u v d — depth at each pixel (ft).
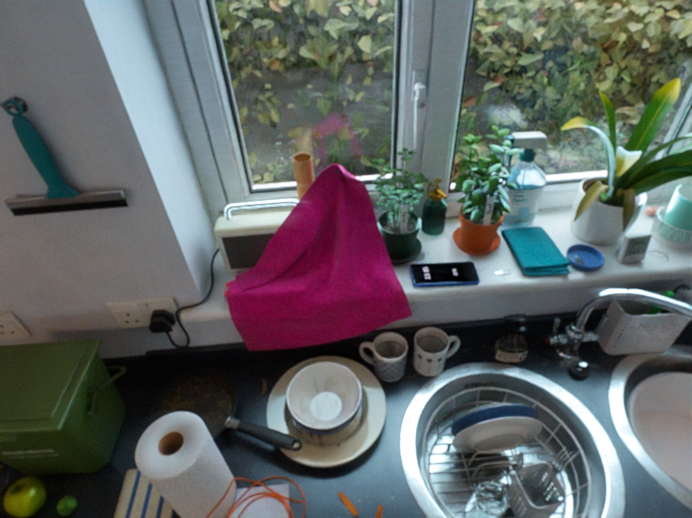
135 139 2.310
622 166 2.749
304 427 2.923
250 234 3.105
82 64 2.044
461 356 3.591
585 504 3.041
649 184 3.147
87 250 2.775
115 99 2.163
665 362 3.552
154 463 2.276
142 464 2.276
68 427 2.611
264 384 3.440
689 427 3.584
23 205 2.442
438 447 3.568
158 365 3.537
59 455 2.770
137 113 2.324
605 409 3.187
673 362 3.552
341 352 3.615
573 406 3.212
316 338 3.340
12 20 1.902
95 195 2.436
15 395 2.634
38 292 2.982
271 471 2.968
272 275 3.152
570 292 3.426
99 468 2.999
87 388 2.803
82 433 2.739
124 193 2.521
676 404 3.655
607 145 3.001
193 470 2.292
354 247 3.160
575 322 3.334
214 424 3.225
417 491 2.823
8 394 2.641
